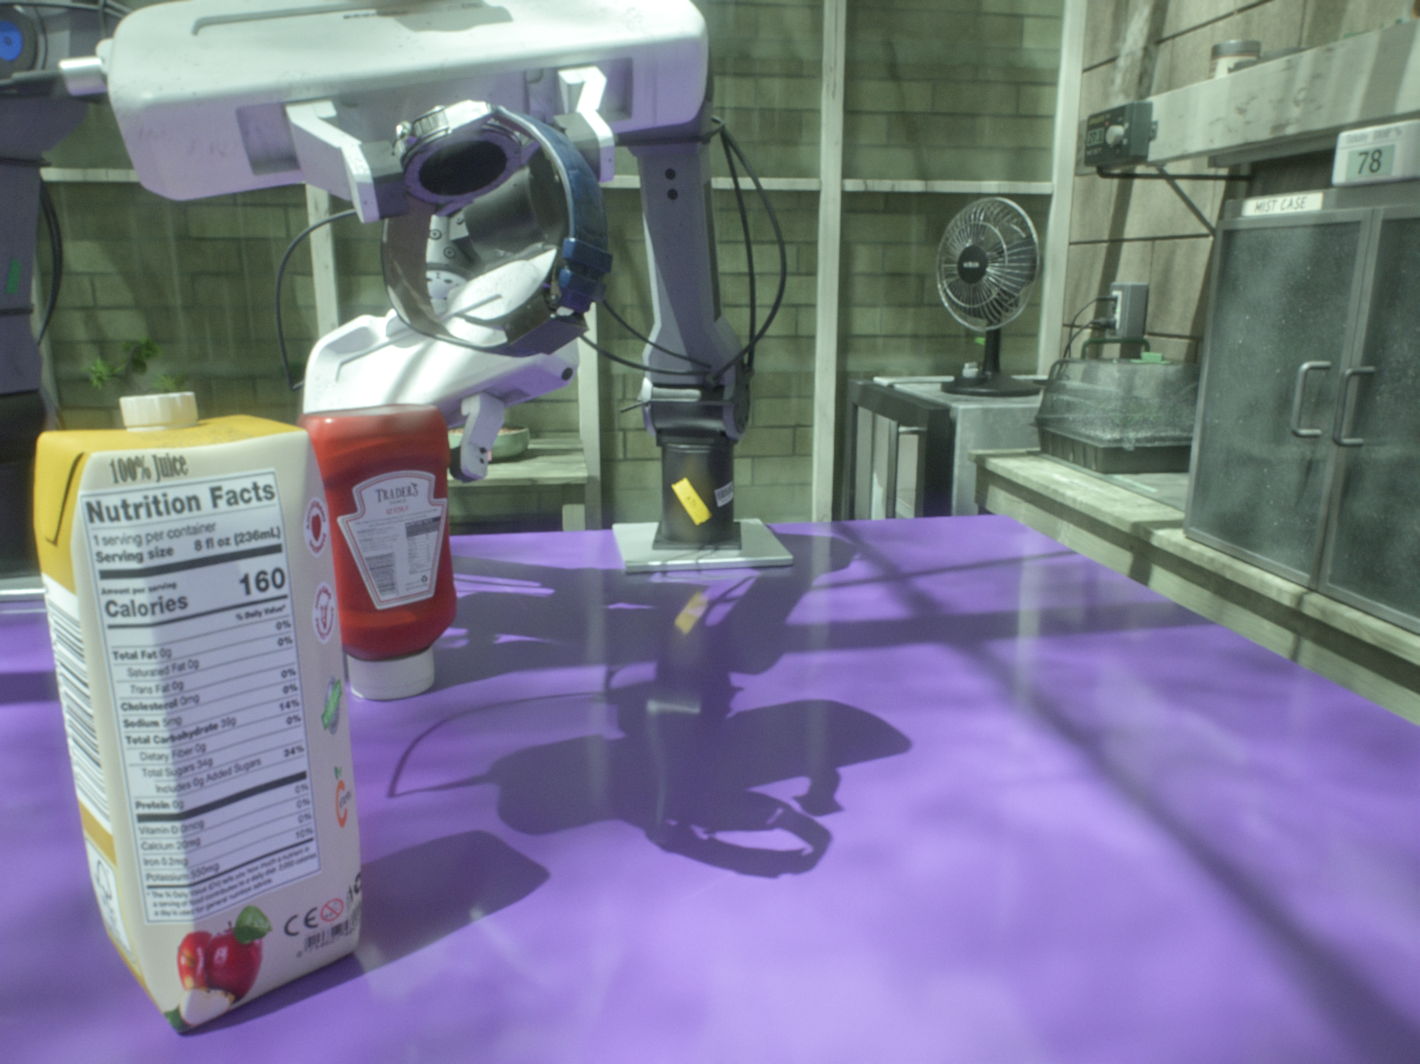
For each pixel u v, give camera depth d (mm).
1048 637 709
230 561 314
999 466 1845
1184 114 1569
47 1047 331
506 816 474
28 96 388
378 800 488
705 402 865
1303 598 1088
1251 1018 345
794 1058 327
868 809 480
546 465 2158
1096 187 2460
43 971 367
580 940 385
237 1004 346
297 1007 350
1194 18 2061
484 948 381
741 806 483
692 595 801
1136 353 2315
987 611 764
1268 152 1705
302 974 362
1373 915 401
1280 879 425
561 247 662
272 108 335
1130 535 1443
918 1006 351
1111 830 462
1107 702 601
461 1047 332
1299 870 431
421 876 426
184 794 315
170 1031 338
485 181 350
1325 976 366
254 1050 330
